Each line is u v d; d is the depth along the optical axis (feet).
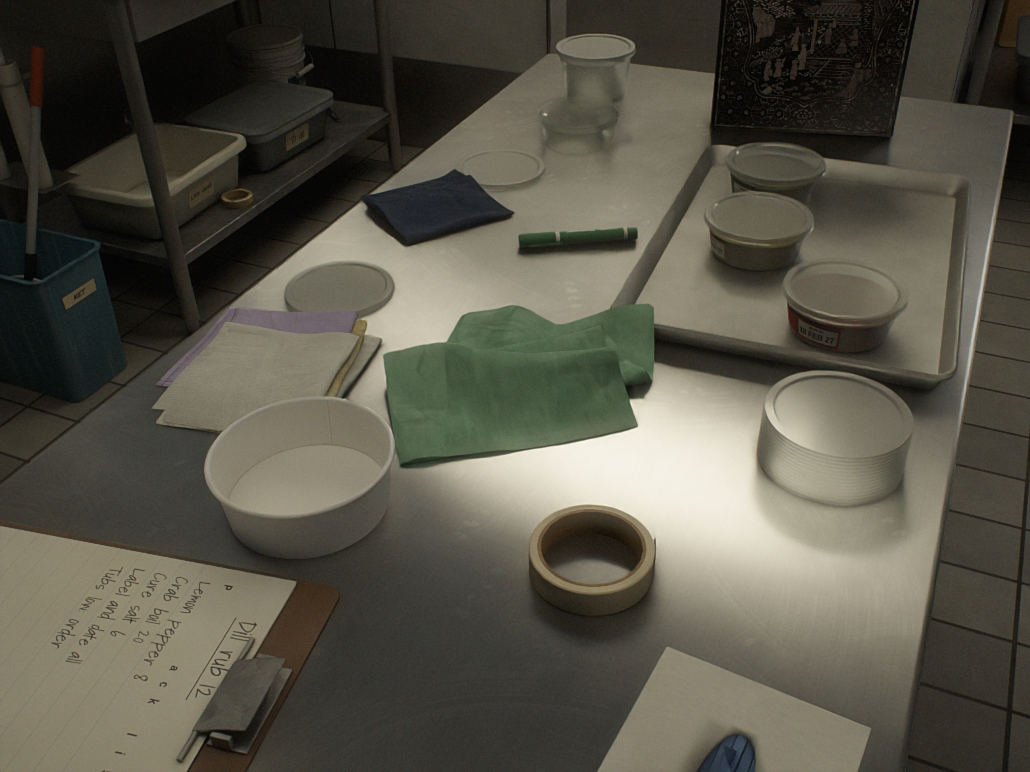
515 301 3.609
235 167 9.370
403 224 4.064
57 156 9.783
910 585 2.493
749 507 2.729
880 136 4.686
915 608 2.434
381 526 2.705
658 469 2.863
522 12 10.544
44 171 8.120
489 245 3.949
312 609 2.463
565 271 3.772
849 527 2.659
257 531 2.566
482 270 3.793
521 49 10.773
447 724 2.205
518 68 10.907
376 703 2.253
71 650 2.372
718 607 2.451
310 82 12.118
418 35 11.190
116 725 2.203
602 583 2.523
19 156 9.389
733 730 1.909
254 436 2.853
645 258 3.686
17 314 7.685
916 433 2.963
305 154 10.119
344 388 3.164
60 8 7.824
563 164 4.541
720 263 3.769
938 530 2.643
